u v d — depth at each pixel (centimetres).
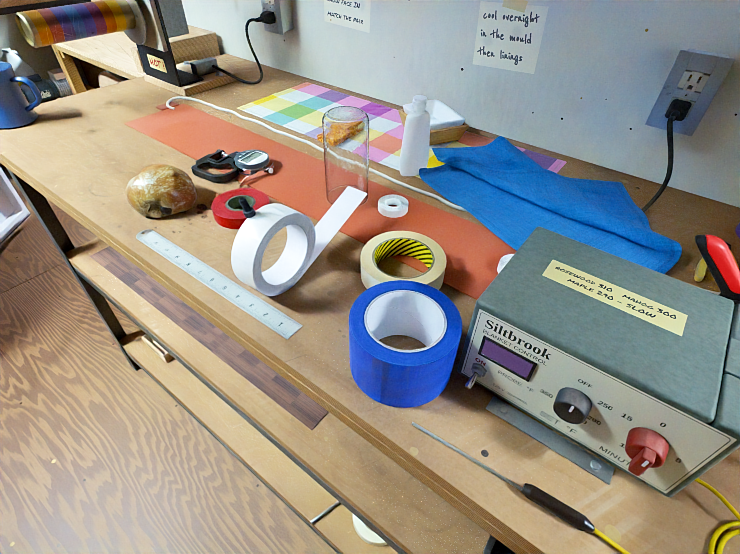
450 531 66.3
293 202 69.1
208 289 54.2
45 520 112.8
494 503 35.9
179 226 64.0
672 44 65.9
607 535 34.2
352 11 96.9
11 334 158.6
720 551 33.2
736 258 60.8
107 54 129.6
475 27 82.4
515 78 82.9
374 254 55.2
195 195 67.4
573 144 82.8
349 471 72.8
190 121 91.9
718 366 32.8
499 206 69.0
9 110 86.0
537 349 36.1
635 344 34.2
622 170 79.9
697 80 62.7
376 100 103.5
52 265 187.4
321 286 55.0
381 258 58.4
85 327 161.7
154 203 63.5
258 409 81.1
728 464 38.7
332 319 50.8
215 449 127.8
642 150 76.1
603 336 34.8
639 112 73.3
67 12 83.3
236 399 82.6
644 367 32.6
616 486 37.1
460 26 84.0
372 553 96.5
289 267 55.1
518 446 39.6
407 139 71.1
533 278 39.8
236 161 74.4
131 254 61.0
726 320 36.4
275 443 80.0
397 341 48.5
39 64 275.0
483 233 63.8
